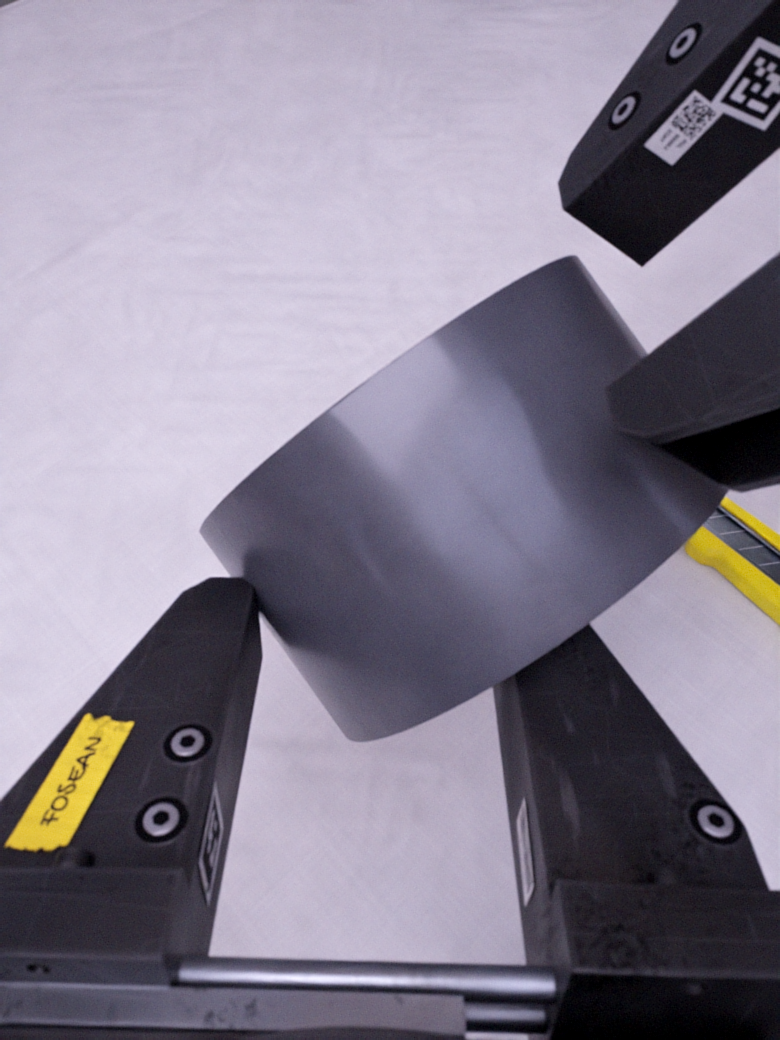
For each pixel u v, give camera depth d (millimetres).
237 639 163
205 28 635
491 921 276
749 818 291
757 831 288
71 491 386
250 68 598
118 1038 105
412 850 290
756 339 116
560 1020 116
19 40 637
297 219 495
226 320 448
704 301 440
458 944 272
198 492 382
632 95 164
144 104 576
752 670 322
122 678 155
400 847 290
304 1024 108
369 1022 108
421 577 151
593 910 114
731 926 113
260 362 429
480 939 273
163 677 155
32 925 110
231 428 404
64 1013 108
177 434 403
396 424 148
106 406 416
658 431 126
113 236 494
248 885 285
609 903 115
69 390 423
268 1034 94
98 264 479
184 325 447
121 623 345
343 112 560
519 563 148
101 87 592
